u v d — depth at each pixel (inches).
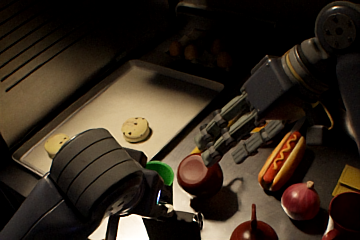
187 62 41.51
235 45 41.44
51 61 36.81
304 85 16.74
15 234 14.51
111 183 13.03
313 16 36.27
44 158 36.83
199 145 22.18
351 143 31.98
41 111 38.80
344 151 31.58
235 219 29.40
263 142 21.80
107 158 13.22
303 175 30.77
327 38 14.70
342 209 25.84
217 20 43.07
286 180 29.47
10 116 36.17
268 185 30.17
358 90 14.75
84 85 41.60
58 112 40.59
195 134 35.38
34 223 14.07
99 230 30.86
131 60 43.31
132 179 13.57
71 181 13.29
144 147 35.31
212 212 30.10
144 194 17.53
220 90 38.26
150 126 36.87
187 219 25.23
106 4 38.33
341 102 32.77
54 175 13.71
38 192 14.14
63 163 13.21
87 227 14.32
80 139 13.15
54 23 34.83
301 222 28.33
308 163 31.41
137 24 43.11
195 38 44.65
